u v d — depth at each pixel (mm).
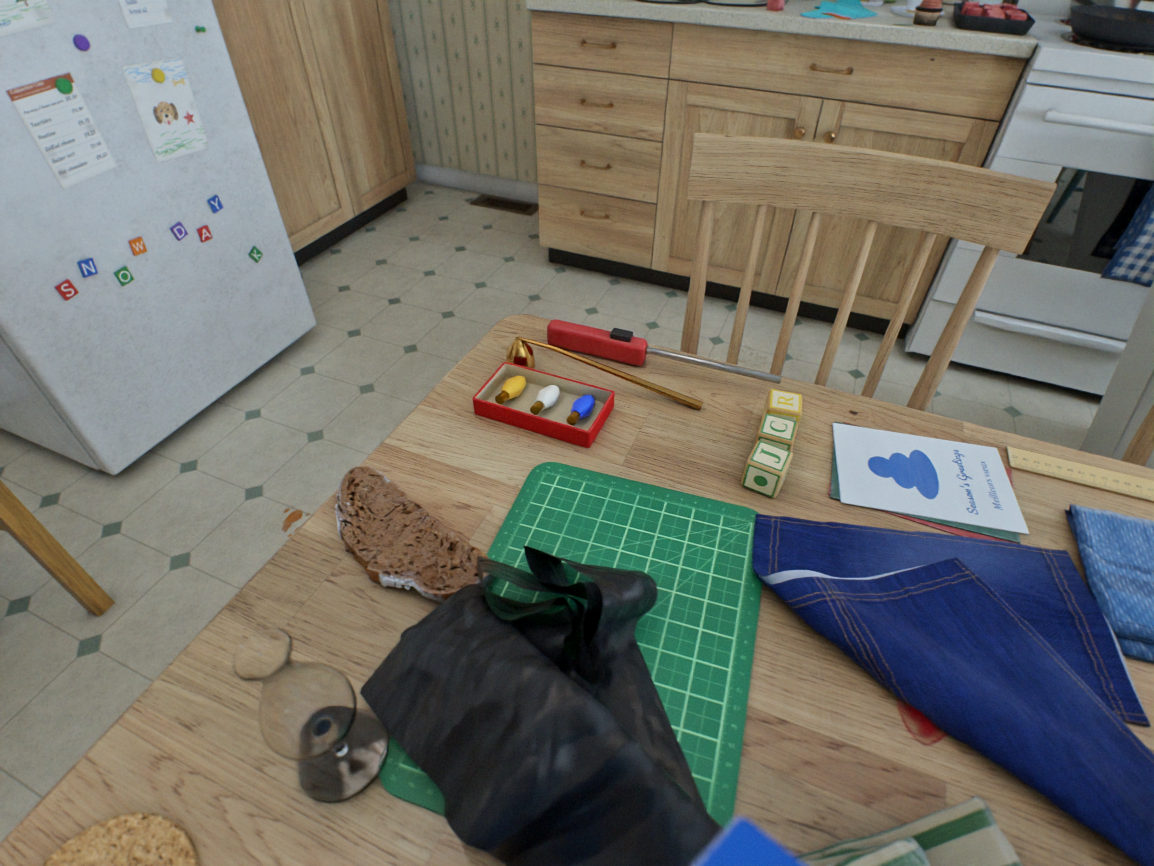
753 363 1967
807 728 403
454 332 2072
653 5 1653
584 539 512
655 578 484
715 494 554
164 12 1314
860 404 652
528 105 2612
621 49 1786
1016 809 367
